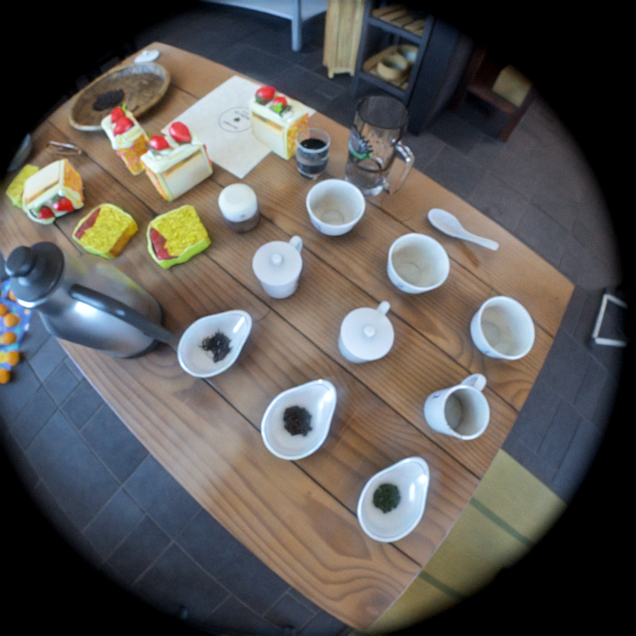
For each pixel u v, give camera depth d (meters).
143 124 0.599
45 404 1.125
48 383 1.154
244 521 0.372
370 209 0.526
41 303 0.255
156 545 0.975
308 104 1.675
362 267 0.489
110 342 0.352
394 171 0.555
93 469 1.054
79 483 1.033
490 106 1.731
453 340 0.451
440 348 0.448
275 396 0.424
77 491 1.023
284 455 0.369
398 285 0.445
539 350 0.447
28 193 0.466
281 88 1.725
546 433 1.105
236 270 0.486
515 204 1.466
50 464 1.049
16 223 0.521
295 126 0.502
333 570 0.353
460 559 0.958
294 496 0.383
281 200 0.530
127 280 0.361
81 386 1.154
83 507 1.004
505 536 0.977
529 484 1.039
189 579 0.939
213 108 0.610
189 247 0.470
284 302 0.469
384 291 0.476
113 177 0.555
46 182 0.469
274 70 1.790
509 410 0.417
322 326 0.457
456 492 0.383
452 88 1.503
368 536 0.366
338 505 0.379
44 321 0.298
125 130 0.469
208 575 0.950
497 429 0.409
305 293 0.474
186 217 0.489
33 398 1.131
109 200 0.532
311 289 0.476
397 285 0.449
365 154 0.436
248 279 0.481
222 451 0.400
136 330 0.379
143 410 0.415
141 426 0.408
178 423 0.411
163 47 0.711
